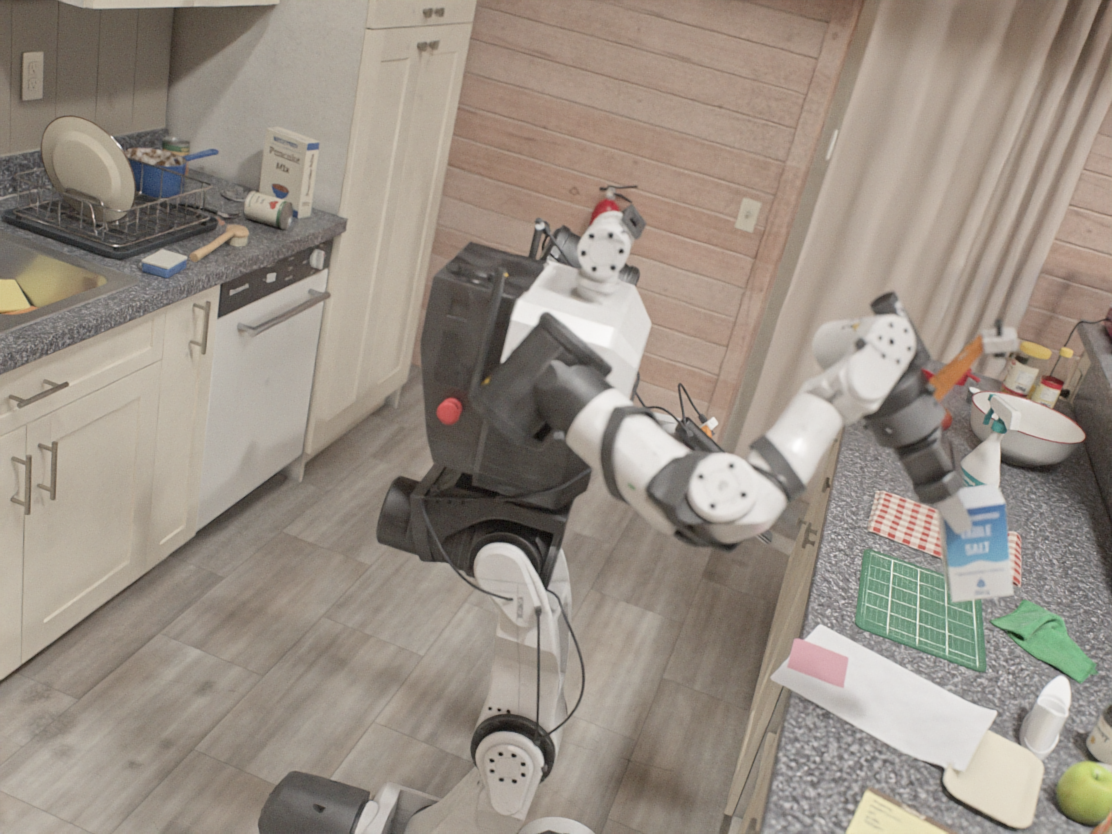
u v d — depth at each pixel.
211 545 3.267
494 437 1.570
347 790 2.056
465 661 3.046
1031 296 3.906
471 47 4.201
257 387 3.179
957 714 1.705
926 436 1.353
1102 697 1.848
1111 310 3.266
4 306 2.506
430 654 3.040
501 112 4.254
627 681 3.125
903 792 1.520
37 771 2.392
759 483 1.268
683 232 4.202
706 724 3.032
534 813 2.601
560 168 4.262
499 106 4.248
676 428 1.943
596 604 3.435
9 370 2.101
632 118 4.112
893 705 1.696
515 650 1.762
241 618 2.999
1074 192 3.750
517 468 1.592
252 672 2.819
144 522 2.827
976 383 3.209
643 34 3.995
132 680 2.699
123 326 2.464
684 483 1.256
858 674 1.749
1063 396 3.300
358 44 3.100
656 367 4.426
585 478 1.610
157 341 2.611
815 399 1.300
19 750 2.432
